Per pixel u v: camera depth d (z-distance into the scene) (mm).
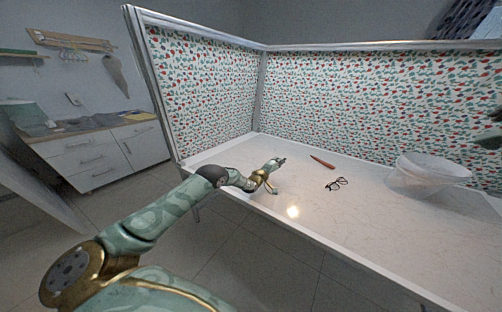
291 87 945
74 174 1199
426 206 607
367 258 420
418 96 669
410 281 377
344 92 815
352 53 717
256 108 1132
